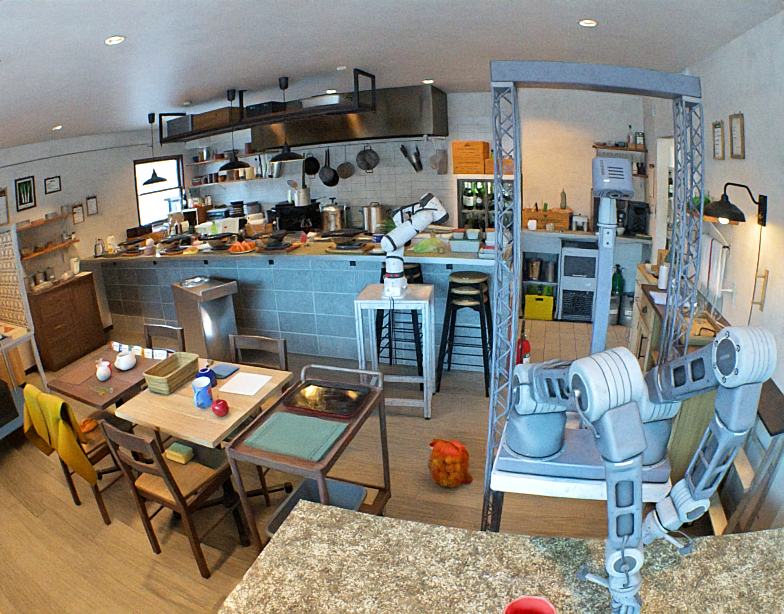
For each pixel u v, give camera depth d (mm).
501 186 1158
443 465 2381
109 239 4448
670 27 1693
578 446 1038
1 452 2441
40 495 2104
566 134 4549
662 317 2229
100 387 2075
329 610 877
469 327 3621
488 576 960
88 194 4510
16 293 2578
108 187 4812
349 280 3873
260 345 2506
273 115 3755
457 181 4796
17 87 1603
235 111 4001
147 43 1787
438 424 3069
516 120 1108
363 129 4779
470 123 5122
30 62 1357
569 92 4368
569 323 4719
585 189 4691
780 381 1413
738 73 1615
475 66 3424
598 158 897
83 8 1082
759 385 570
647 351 2609
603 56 2636
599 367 634
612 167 885
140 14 1371
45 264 4012
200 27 1775
